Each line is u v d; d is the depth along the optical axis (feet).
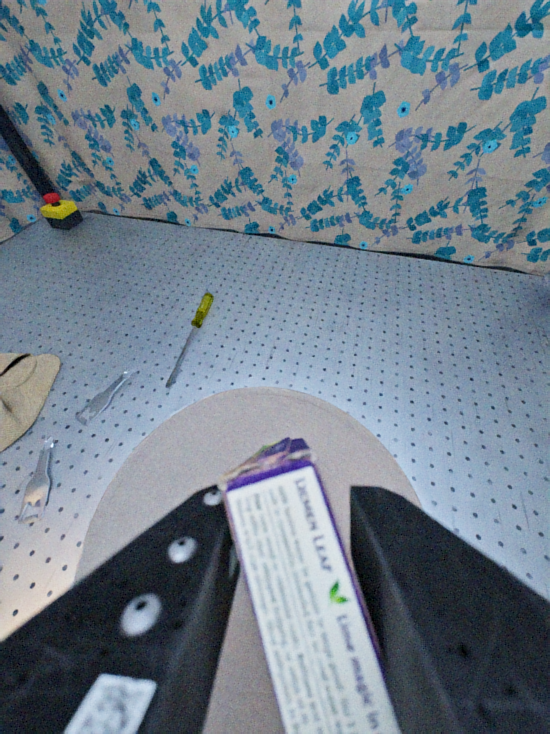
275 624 0.196
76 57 1.782
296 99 1.621
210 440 0.981
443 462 1.210
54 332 1.740
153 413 1.382
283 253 2.234
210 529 0.219
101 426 1.344
